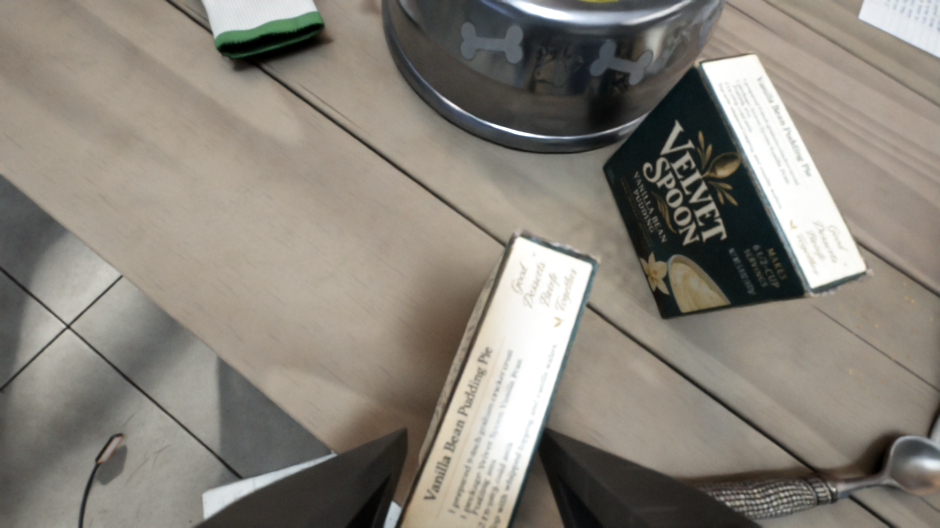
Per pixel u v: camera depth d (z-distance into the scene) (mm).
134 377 853
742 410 206
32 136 215
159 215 209
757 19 280
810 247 136
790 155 145
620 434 197
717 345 214
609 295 217
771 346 216
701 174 161
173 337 881
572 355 206
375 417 191
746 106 148
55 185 208
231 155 221
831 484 180
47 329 865
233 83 233
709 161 156
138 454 815
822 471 201
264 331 197
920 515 199
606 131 231
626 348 209
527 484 188
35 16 235
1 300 874
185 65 234
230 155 221
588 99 198
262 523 64
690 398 205
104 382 846
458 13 180
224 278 203
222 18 220
